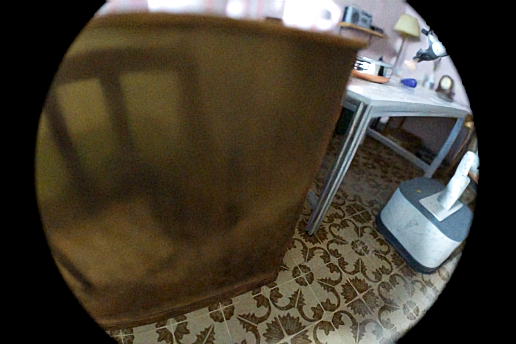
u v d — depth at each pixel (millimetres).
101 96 218
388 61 2385
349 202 1336
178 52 227
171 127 279
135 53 208
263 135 356
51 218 271
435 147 2086
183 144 303
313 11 299
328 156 1822
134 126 256
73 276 365
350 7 1627
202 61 245
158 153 294
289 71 302
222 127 313
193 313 703
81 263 354
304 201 550
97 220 315
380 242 1081
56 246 304
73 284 379
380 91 764
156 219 370
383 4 1848
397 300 804
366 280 886
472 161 751
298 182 487
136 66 217
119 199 311
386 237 1091
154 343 591
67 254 326
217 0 229
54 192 253
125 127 252
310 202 1013
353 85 764
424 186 1080
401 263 973
